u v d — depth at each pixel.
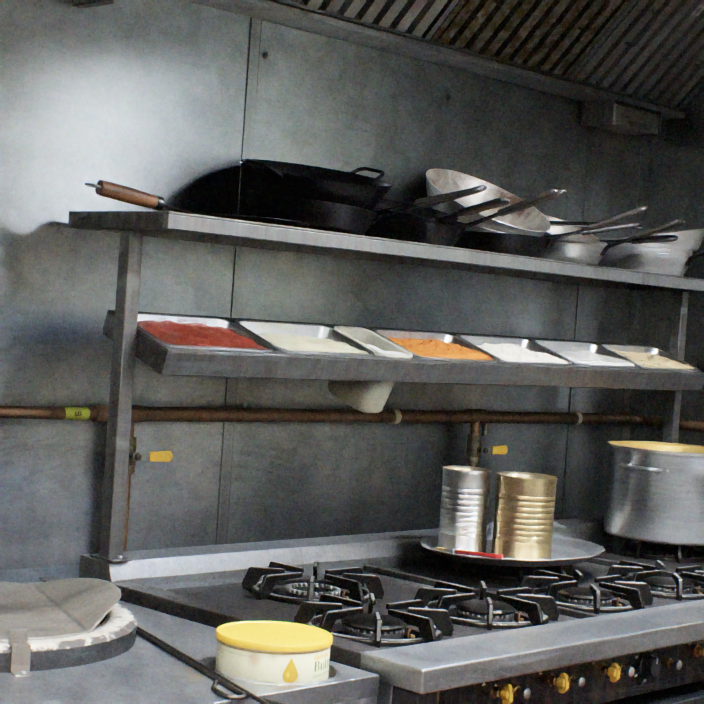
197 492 3.048
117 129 2.854
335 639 2.291
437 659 2.200
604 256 3.725
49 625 2.170
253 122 3.090
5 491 2.728
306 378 2.854
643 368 3.651
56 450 2.801
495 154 3.644
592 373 3.483
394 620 2.467
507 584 3.022
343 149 3.280
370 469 3.403
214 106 3.018
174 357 2.613
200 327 2.808
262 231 2.704
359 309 3.345
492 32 3.396
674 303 3.903
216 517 3.088
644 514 3.478
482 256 3.140
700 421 3.974
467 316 3.608
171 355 2.607
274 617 2.530
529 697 2.405
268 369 2.777
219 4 2.962
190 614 2.479
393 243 2.947
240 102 3.065
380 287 3.388
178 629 2.381
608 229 3.388
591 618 2.604
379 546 3.117
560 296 3.862
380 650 2.235
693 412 3.989
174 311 2.979
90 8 2.793
